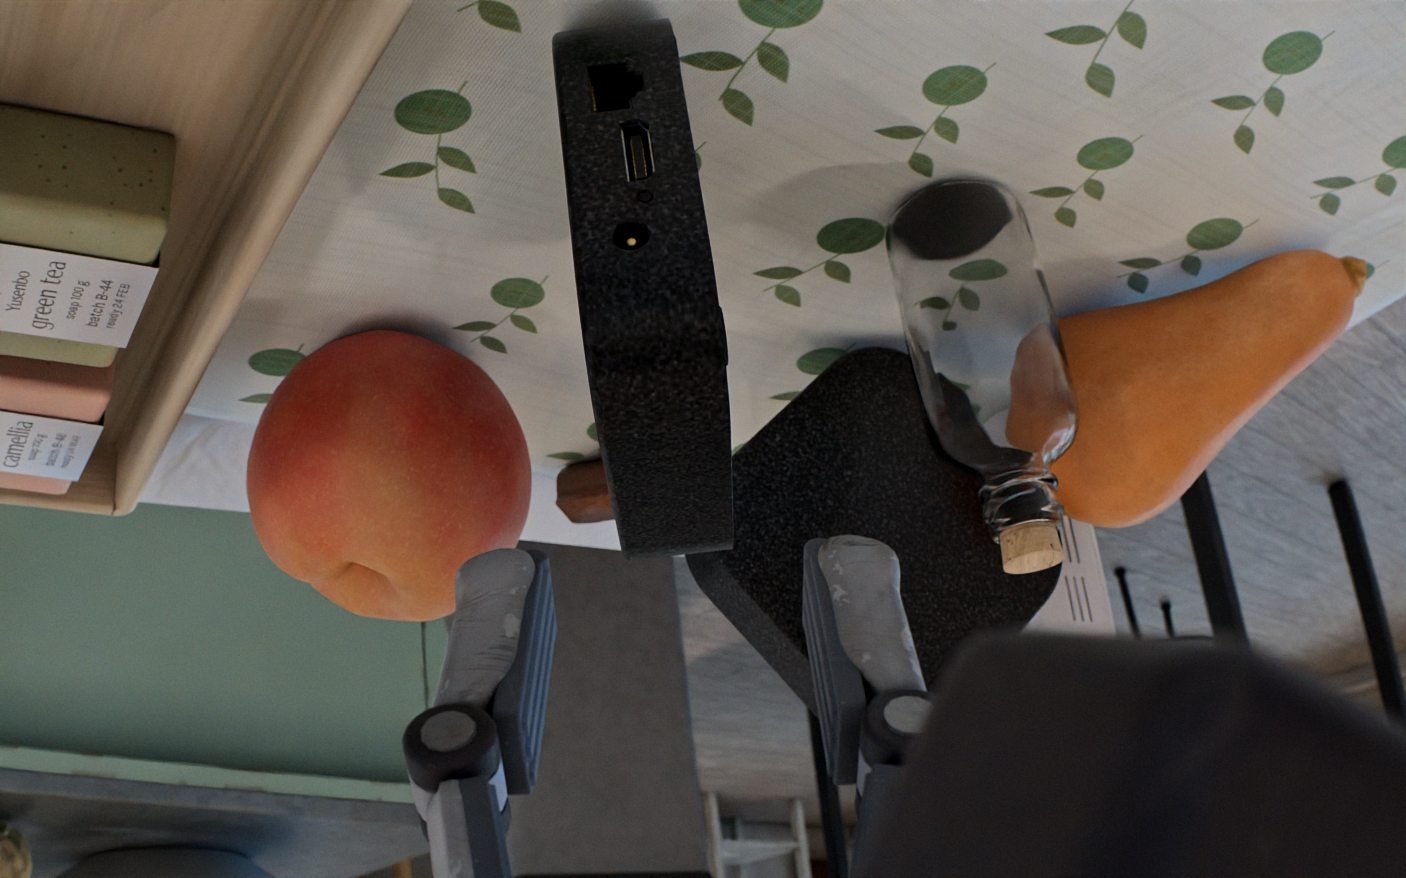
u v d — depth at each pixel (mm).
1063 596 424
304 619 785
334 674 785
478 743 167
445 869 156
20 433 355
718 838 4525
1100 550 2668
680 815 2272
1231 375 361
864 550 190
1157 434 364
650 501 274
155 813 696
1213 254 371
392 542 357
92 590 711
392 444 352
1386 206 345
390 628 818
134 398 400
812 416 395
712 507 278
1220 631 1867
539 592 193
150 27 257
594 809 2216
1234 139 318
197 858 773
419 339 375
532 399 434
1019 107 307
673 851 2244
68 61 262
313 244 343
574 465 476
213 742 726
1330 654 3630
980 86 300
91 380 344
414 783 170
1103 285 387
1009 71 295
